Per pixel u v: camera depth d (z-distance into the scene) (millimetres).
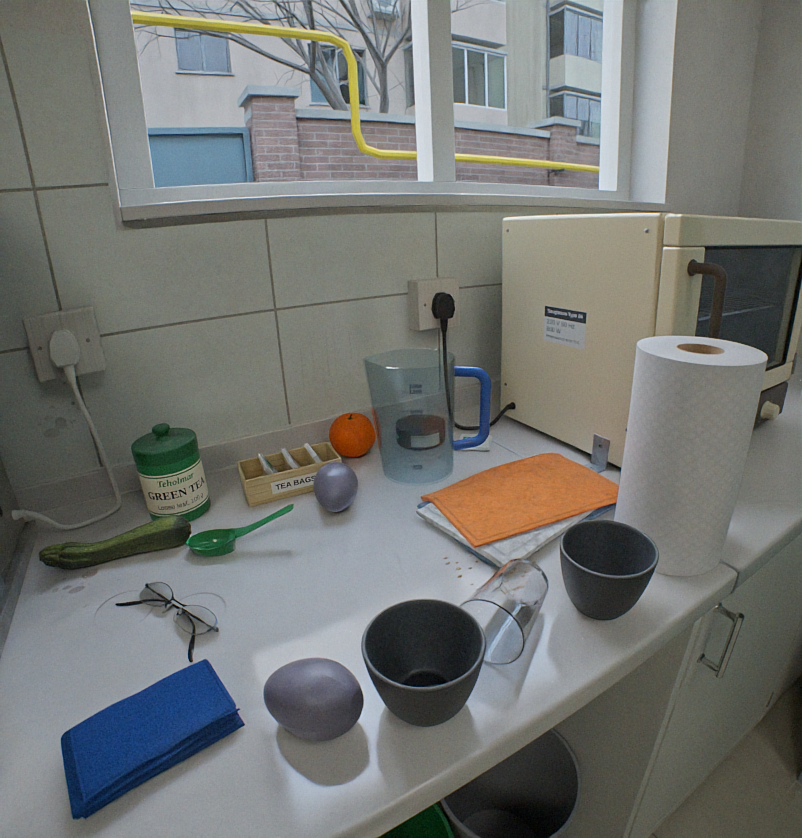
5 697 358
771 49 1134
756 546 507
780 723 1094
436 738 330
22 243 551
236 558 545
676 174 1129
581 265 666
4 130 508
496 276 933
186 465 600
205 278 679
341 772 307
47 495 640
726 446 420
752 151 1238
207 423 741
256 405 773
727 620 613
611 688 692
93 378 640
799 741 1047
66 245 577
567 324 715
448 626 375
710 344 466
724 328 880
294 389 797
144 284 640
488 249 906
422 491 677
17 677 377
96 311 618
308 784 299
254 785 297
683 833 894
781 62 1122
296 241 728
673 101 1055
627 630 414
